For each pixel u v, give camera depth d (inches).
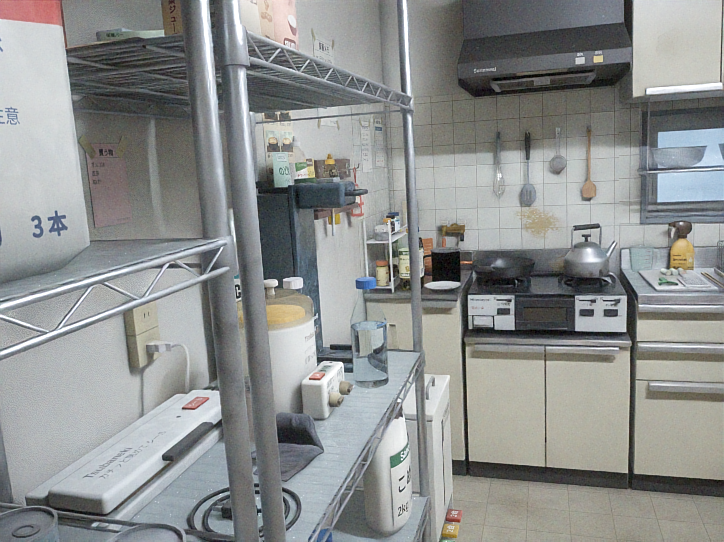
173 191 49.29
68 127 16.68
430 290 100.00
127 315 43.17
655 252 105.79
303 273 54.73
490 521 89.47
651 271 101.69
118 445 36.41
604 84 104.01
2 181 14.65
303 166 68.48
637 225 106.60
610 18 90.71
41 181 15.78
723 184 104.32
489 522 89.24
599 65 84.64
